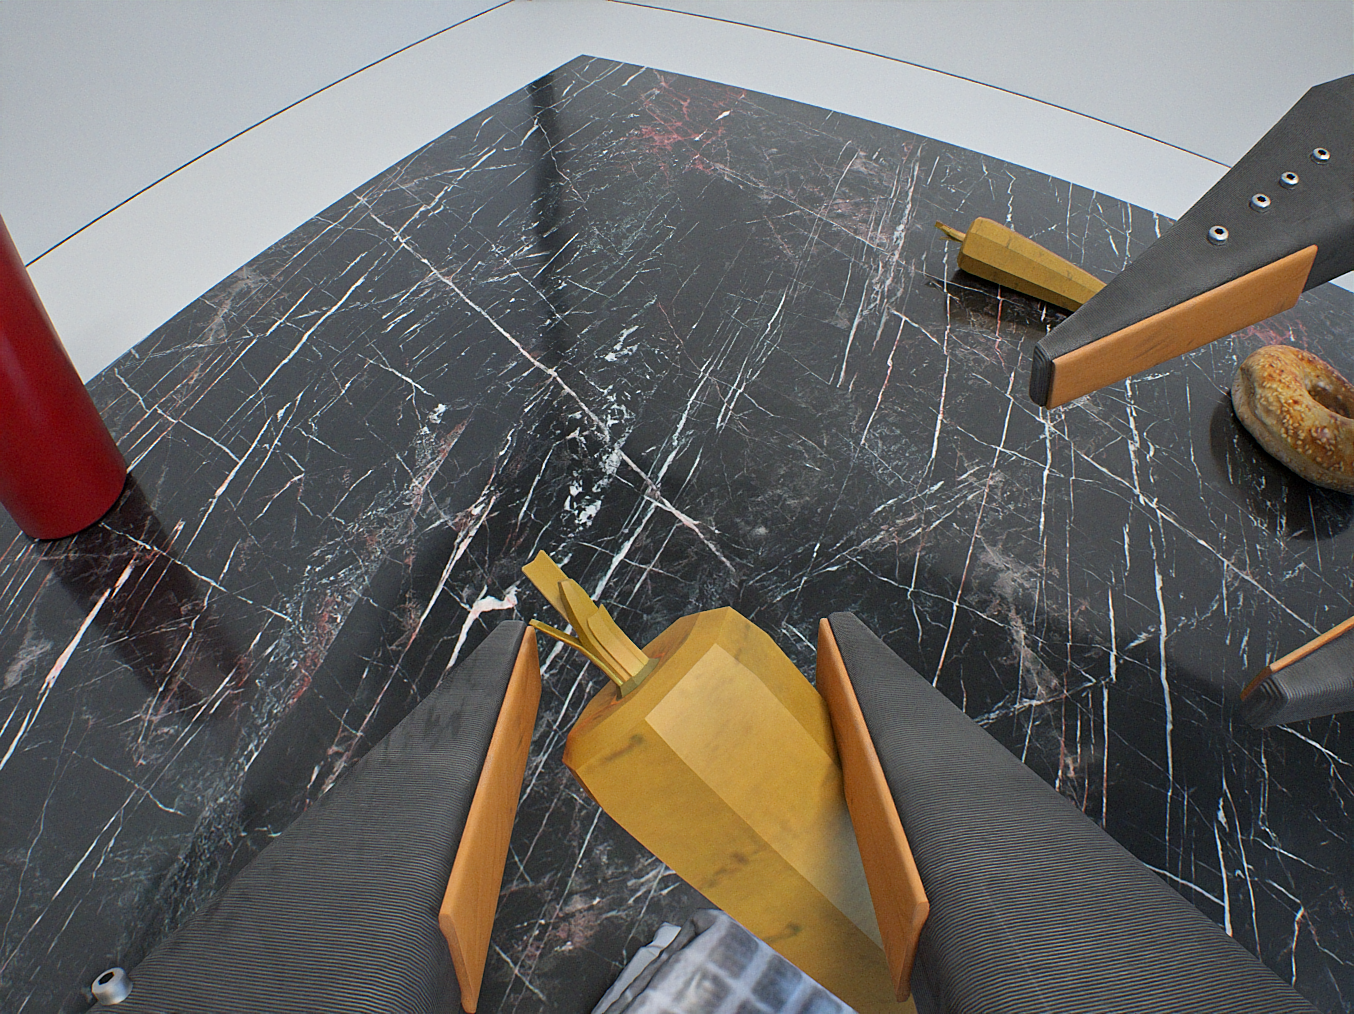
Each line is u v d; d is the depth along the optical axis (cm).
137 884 21.8
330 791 8.0
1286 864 23.3
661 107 58.8
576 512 32.7
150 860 22.4
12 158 40.6
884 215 49.4
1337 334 45.0
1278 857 23.5
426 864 7.1
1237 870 23.3
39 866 21.7
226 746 25.2
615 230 46.6
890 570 31.4
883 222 48.8
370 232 46.1
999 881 6.5
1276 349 37.8
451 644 28.5
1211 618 30.2
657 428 36.0
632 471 34.3
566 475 34.0
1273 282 11.7
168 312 41.0
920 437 36.3
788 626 29.6
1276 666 8.6
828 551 31.9
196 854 22.7
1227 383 40.5
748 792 9.4
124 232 46.7
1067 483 34.9
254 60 54.1
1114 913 6.0
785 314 41.9
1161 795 25.2
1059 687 28.1
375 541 31.3
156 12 45.2
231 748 25.2
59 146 43.2
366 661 27.8
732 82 63.2
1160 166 59.3
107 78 44.2
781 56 68.2
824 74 65.7
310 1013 5.4
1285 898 22.5
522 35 69.8
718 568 31.2
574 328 40.4
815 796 9.6
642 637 29.1
